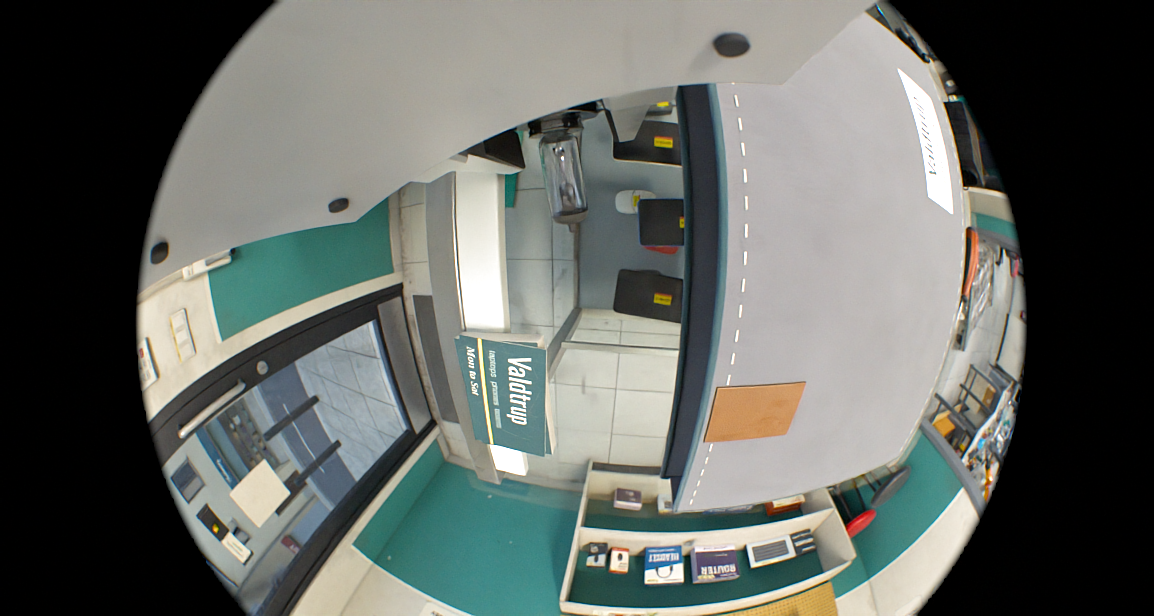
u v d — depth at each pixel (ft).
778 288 0.289
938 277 0.188
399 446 4.007
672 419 0.495
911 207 0.178
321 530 1.805
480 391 0.517
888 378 0.284
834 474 0.379
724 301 0.309
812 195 0.237
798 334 0.302
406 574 2.527
